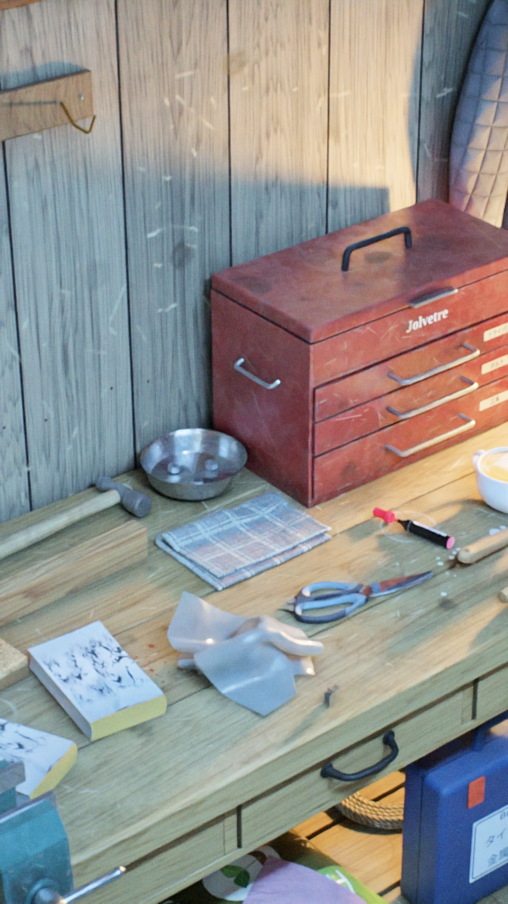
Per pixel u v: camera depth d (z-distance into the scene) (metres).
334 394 2.702
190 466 2.853
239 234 2.841
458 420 2.900
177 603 2.572
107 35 2.549
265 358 2.735
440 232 2.894
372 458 2.809
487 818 2.863
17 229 2.582
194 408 2.925
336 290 2.725
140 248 2.731
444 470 2.862
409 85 2.941
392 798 3.159
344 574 2.629
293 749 2.313
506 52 2.935
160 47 2.612
